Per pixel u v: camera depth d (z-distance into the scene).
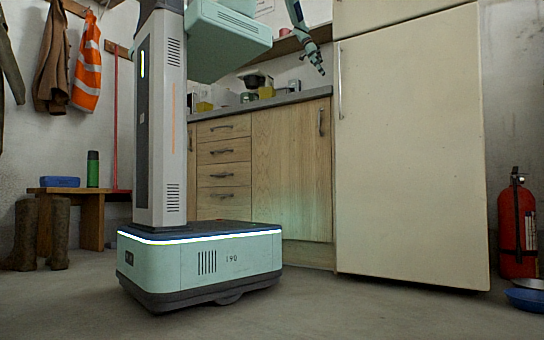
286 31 2.121
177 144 1.033
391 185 1.221
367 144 1.278
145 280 0.914
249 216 1.729
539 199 1.480
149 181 1.028
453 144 1.110
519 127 1.531
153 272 0.897
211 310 1.000
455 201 1.101
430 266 1.137
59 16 2.055
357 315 0.949
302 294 1.156
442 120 1.132
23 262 1.539
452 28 1.124
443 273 1.113
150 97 1.039
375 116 1.264
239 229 1.072
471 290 1.151
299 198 1.561
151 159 1.017
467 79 1.094
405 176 1.194
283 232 1.605
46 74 1.972
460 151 1.098
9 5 1.948
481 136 1.066
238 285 1.043
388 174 1.229
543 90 1.486
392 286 1.248
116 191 2.419
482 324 0.876
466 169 1.086
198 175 1.959
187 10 1.038
